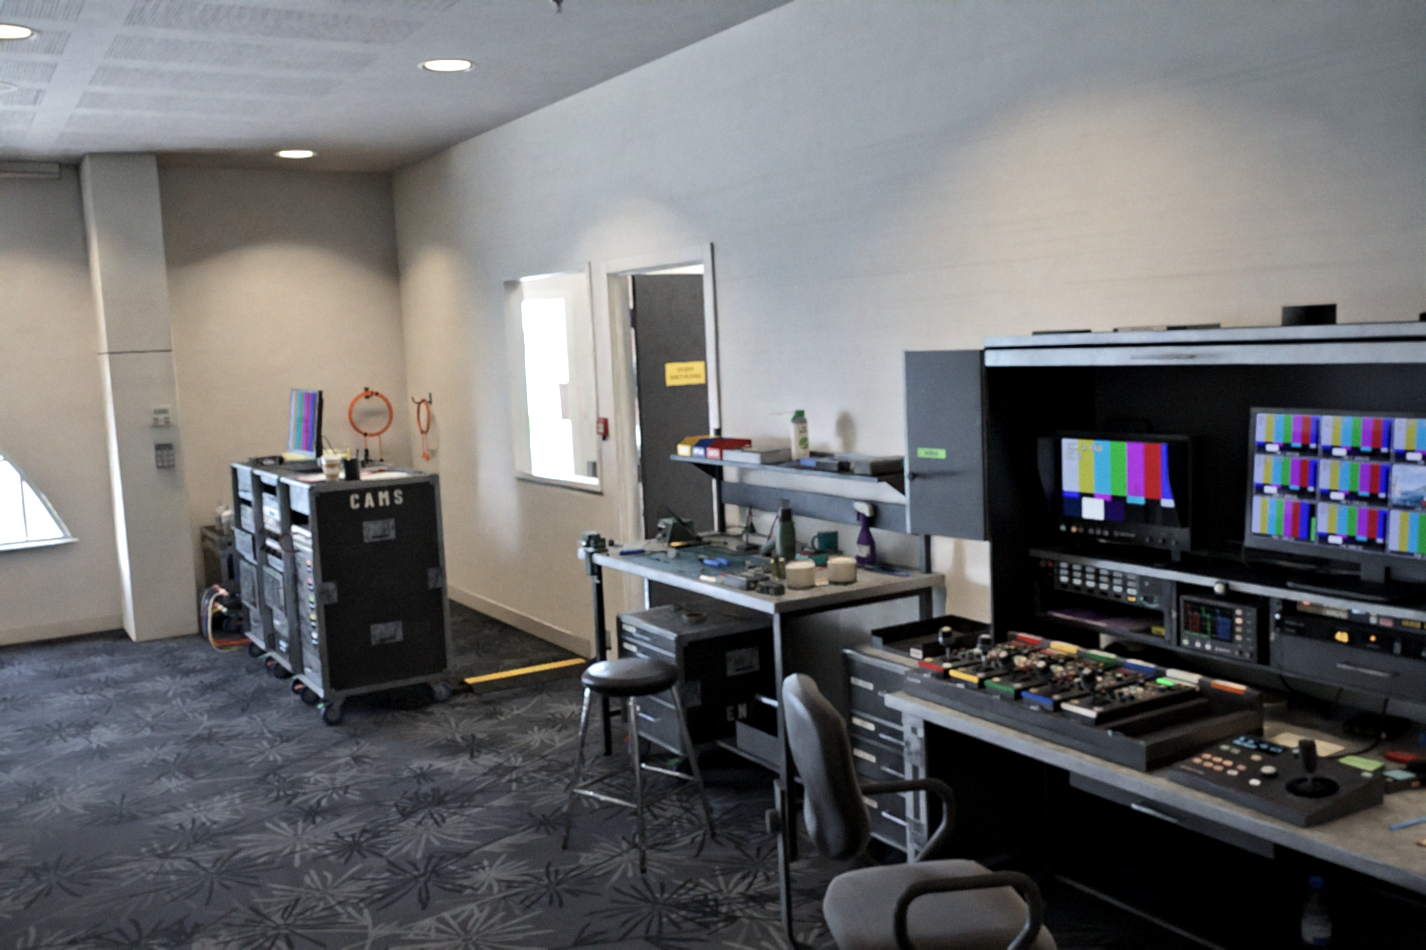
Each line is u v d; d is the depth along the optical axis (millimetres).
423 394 9228
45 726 6383
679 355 6777
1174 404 3619
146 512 8170
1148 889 3676
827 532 4953
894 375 4717
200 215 8725
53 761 5814
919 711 3438
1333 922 3356
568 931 3897
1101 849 3965
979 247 4279
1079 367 3825
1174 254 3622
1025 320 4132
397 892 4235
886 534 4846
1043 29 3954
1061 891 4013
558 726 5970
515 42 5497
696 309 6819
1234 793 2651
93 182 7891
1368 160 3121
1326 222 3227
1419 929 3158
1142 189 3695
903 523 4643
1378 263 3123
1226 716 3016
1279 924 3435
